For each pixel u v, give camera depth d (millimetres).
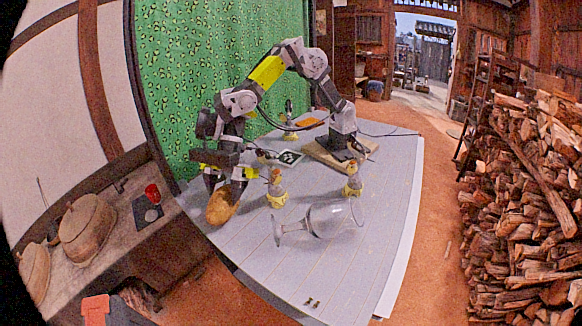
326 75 467
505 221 448
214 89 526
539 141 365
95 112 668
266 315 677
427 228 1095
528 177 421
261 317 664
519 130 557
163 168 399
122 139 929
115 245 482
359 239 346
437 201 1308
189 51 415
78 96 513
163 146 418
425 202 1321
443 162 1794
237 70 579
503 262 467
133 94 285
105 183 808
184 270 801
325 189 487
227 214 365
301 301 238
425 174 1640
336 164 557
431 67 8158
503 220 476
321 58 423
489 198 785
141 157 1094
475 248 608
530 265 229
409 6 2727
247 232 366
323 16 2103
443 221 1117
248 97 373
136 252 532
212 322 586
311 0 738
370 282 260
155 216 695
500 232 462
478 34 2112
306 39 868
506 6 1345
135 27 247
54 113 335
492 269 464
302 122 861
